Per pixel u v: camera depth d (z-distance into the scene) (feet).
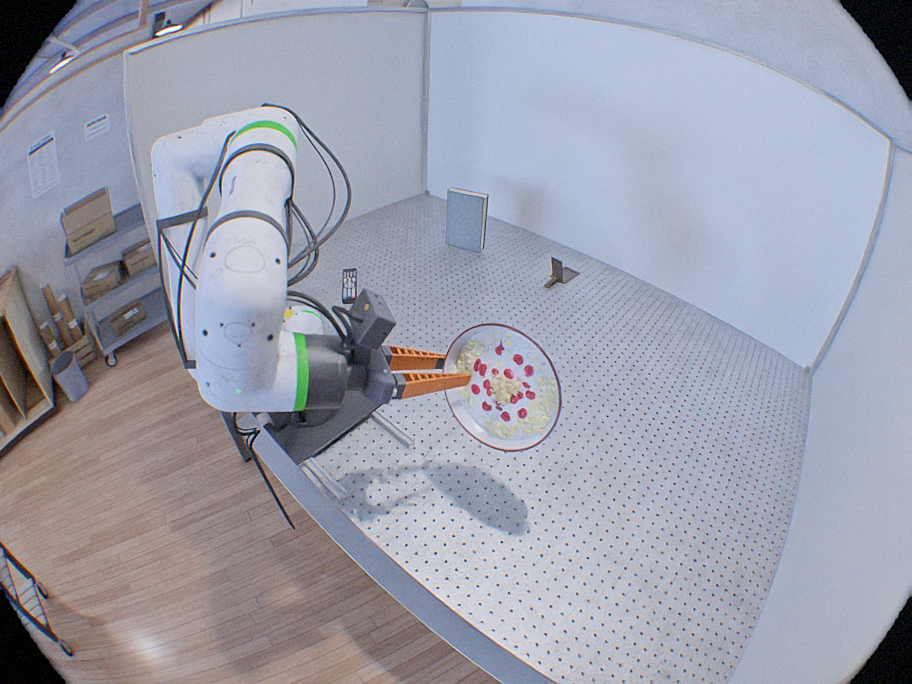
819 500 2.111
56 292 6.835
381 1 8.008
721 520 2.561
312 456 2.934
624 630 2.025
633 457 3.028
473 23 4.585
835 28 2.203
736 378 3.724
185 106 3.308
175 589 4.358
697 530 2.520
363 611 4.631
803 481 2.635
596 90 4.149
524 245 5.492
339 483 2.784
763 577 2.150
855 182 2.549
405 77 5.304
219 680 3.499
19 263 5.548
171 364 7.743
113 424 6.367
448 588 2.268
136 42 5.381
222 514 5.436
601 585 2.271
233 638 4.033
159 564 4.583
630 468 2.952
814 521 2.009
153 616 3.924
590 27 3.717
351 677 3.917
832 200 2.868
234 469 6.069
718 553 2.361
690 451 3.059
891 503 1.079
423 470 2.911
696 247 4.316
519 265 5.082
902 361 1.526
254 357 1.429
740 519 2.548
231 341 1.319
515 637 2.034
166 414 6.739
